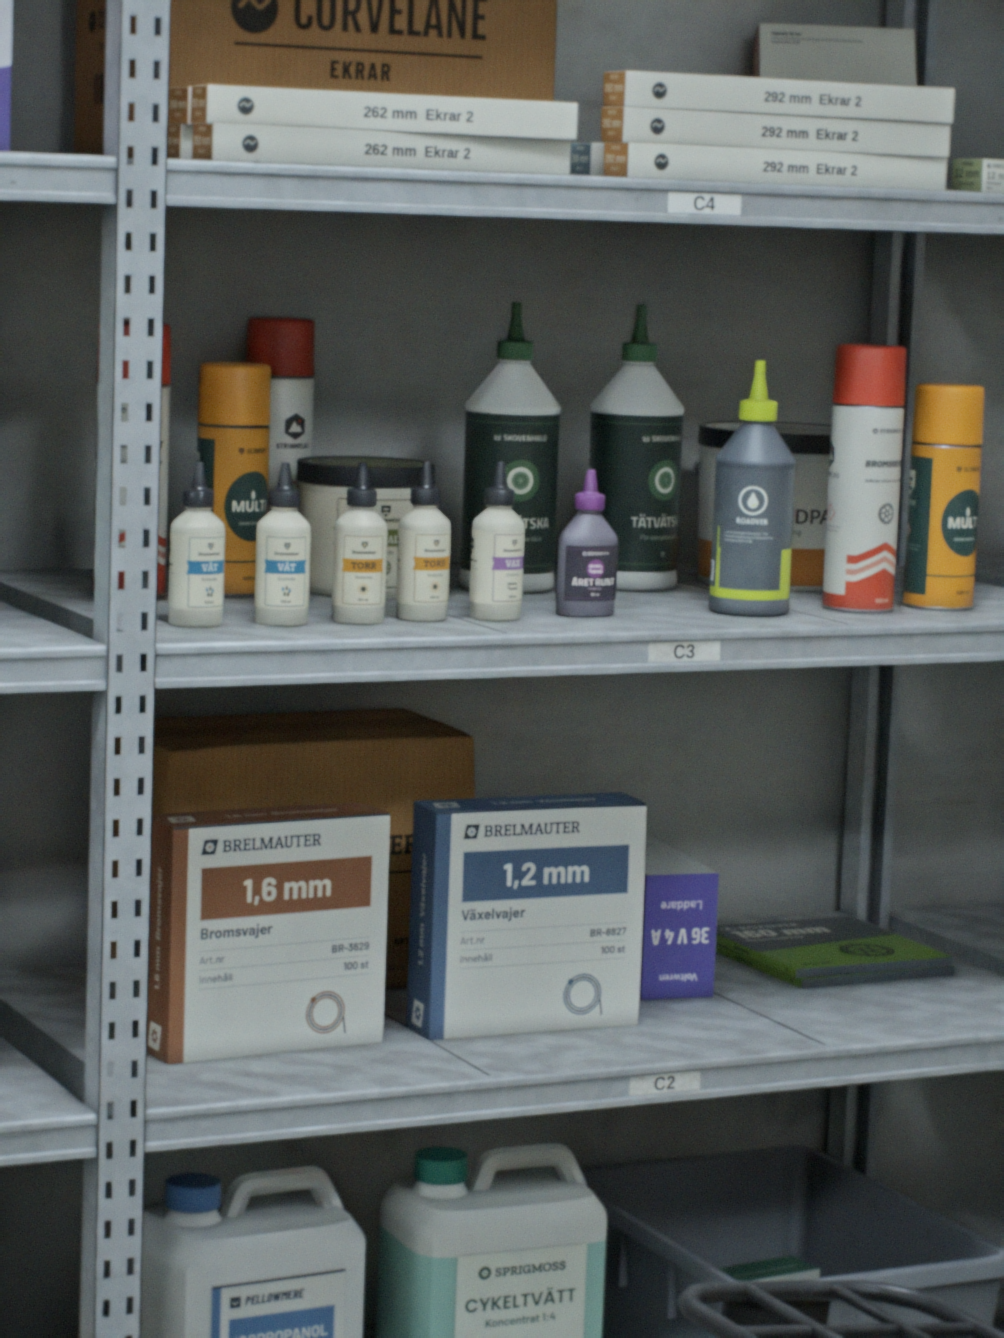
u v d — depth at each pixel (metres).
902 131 2.943
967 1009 3.133
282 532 2.752
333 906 2.885
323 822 2.869
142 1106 2.686
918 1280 3.085
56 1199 3.227
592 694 3.405
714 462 3.171
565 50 3.288
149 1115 2.692
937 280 3.515
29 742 3.148
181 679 2.651
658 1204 3.400
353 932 2.899
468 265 3.276
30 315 3.089
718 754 3.481
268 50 2.902
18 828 3.156
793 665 2.897
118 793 3.093
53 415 3.113
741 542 2.939
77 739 3.169
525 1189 3.028
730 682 3.475
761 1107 3.567
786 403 3.456
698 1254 3.425
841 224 2.855
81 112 3.012
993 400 3.567
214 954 2.834
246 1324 2.867
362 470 2.794
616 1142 3.494
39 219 3.080
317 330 3.216
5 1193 3.203
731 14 3.363
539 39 3.020
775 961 3.222
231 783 3.019
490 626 2.820
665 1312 3.171
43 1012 2.991
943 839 3.620
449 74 2.983
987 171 2.998
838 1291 1.566
